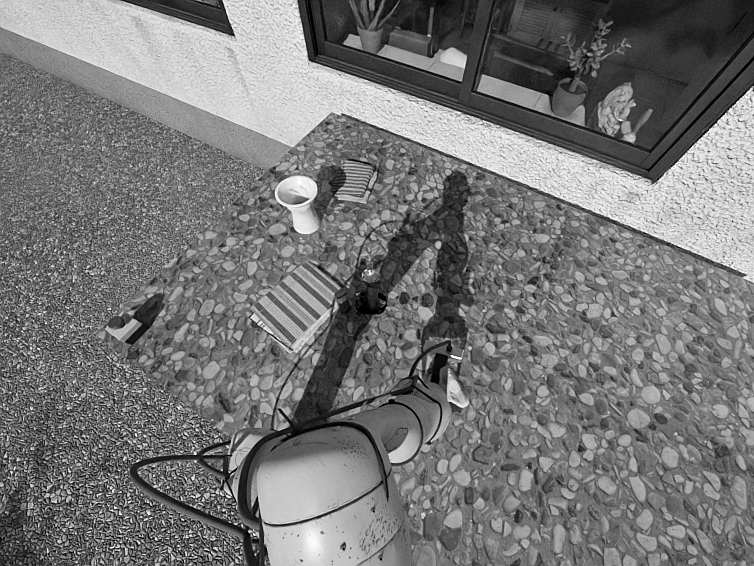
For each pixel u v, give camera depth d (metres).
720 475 0.789
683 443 0.824
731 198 1.006
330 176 1.262
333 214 1.171
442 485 0.776
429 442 0.451
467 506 0.756
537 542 0.724
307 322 0.957
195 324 0.964
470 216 1.175
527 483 0.780
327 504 0.174
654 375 0.907
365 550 0.173
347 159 1.309
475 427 0.839
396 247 1.106
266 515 0.184
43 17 2.238
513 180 1.376
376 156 1.319
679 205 1.106
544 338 0.957
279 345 0.937
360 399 0.869
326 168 1.283
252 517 0.223
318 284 1.018
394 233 1.134
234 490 0.369
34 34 2.516
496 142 1.277
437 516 0.746
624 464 0.800
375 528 0.180
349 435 0.201
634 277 1.061
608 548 0.719
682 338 0.961
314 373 0.900
